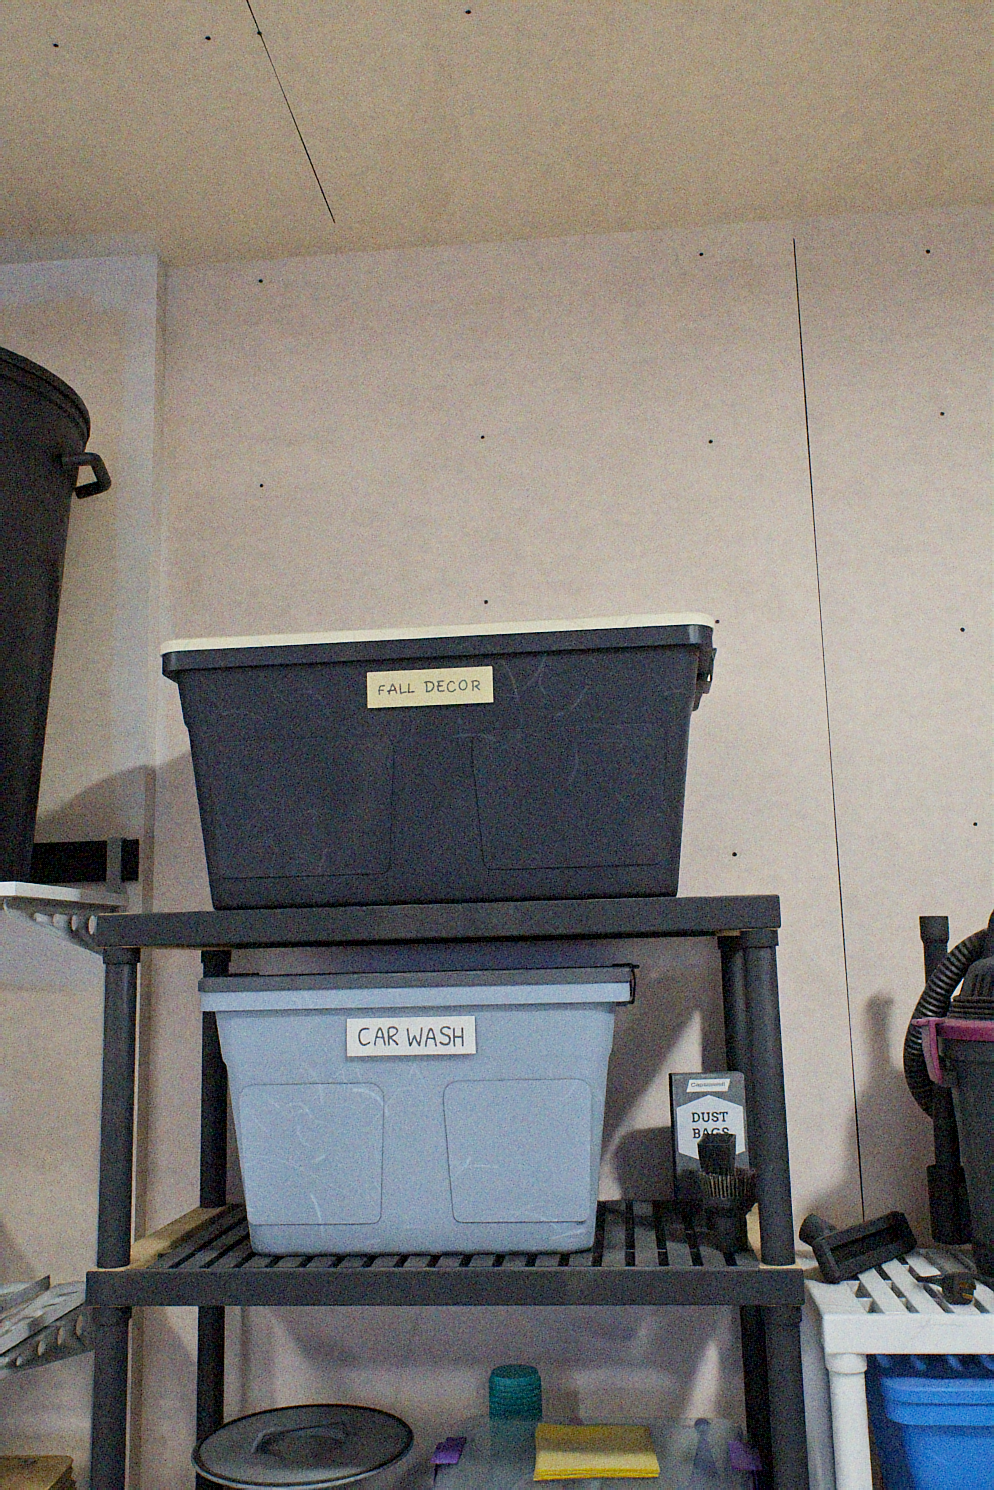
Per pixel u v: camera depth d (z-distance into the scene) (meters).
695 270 2.318
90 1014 2.141
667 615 1.667
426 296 2.361
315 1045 1.678
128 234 2.313
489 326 2.339
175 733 2.263
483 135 2.062
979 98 2.004
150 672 2.249
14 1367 1.735
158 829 2.236
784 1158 1.581
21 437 1.894
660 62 1.905
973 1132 1.681
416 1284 1.587
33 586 1.941
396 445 2.316
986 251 2.271
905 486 2.212
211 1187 2.036
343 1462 1.762
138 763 2.208
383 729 1.711
